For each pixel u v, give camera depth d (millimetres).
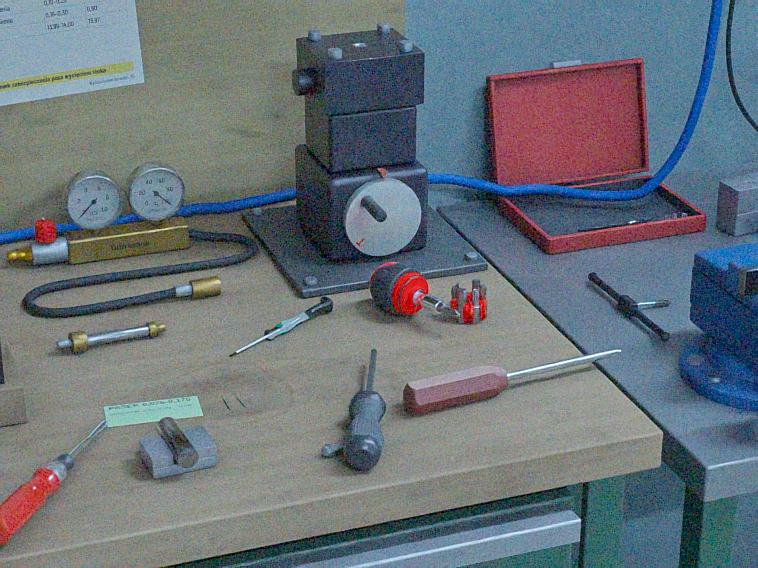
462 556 1562
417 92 1894
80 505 1490
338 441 1590
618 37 2254
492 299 1866
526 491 1578
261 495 1505
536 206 2222
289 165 2123
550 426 1615
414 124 1912
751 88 2358
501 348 1760
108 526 1460
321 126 1905
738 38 2319
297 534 1508
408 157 1926
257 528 1491
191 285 1861
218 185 2100
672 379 1805
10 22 1931
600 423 1620
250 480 1528
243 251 1983
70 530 1455
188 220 2067
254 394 1672
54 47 1960
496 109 2207
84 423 1620
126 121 2026
